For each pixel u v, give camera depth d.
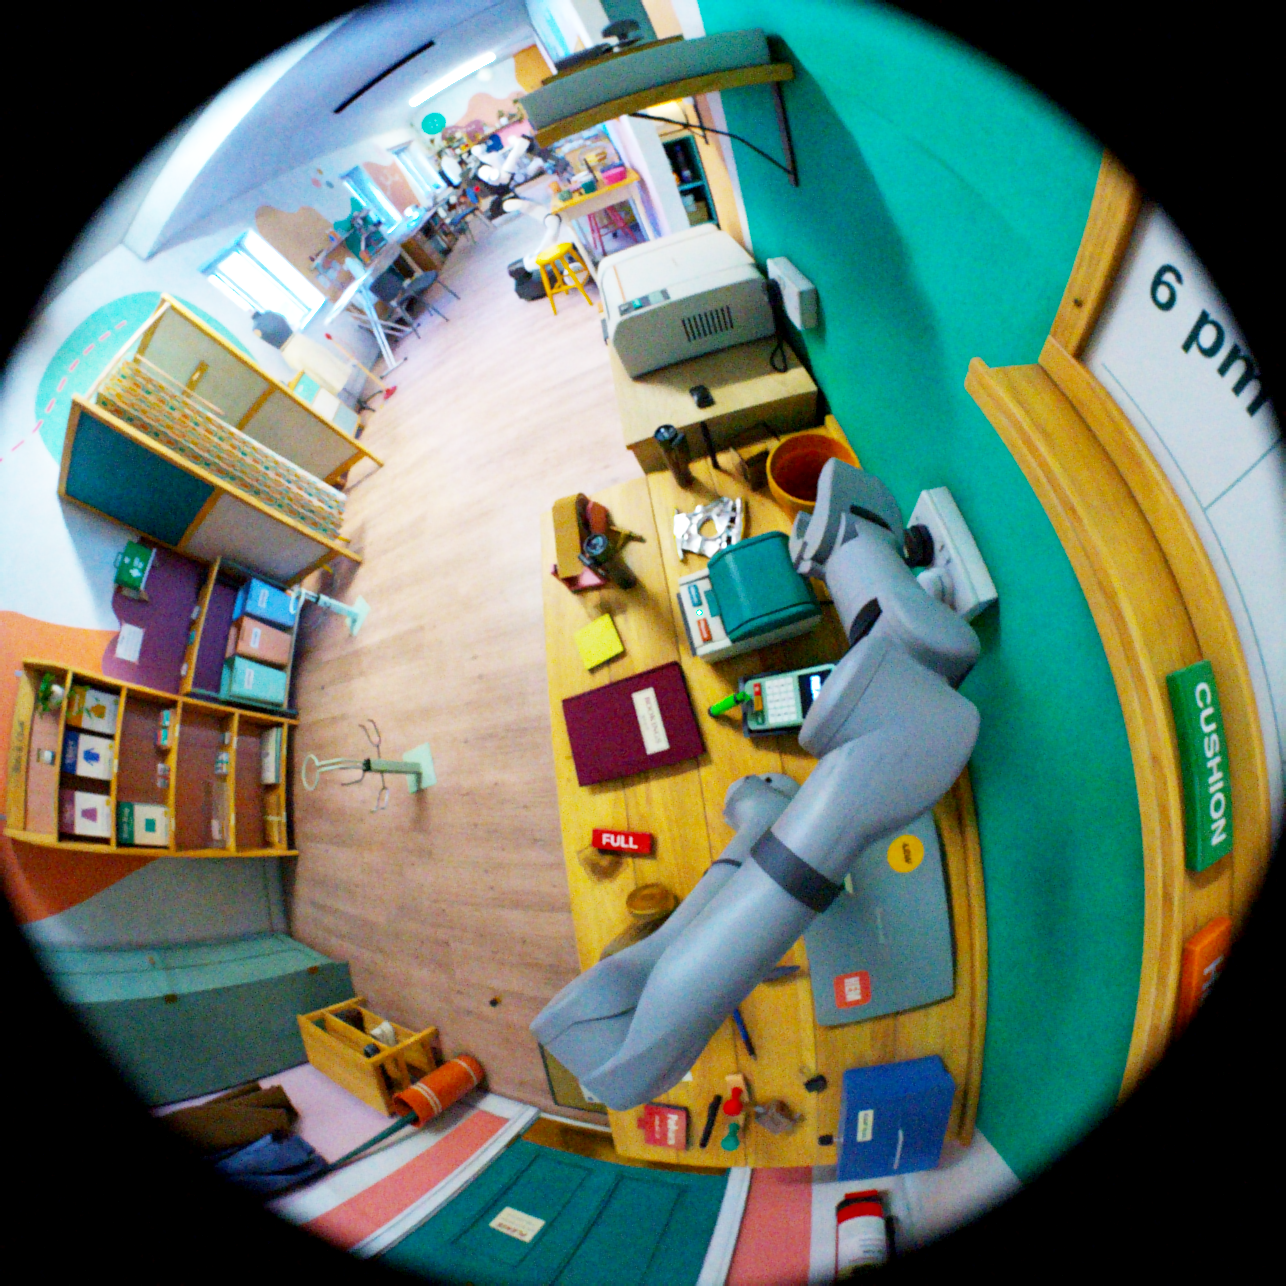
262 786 2.043
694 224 2.140
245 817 1.850
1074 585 0.209
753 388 0.715
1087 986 0.146
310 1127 0.612
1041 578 0.251
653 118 0.271
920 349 0.317
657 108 1.413
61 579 0.932
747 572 0.555
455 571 1.997
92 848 0.751
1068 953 0.188
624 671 0.705
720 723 0.623
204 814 1.585
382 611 2.146
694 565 0.716
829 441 0.563
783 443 0.581
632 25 0.202
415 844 1.623
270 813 1.927
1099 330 0.101
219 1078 0.593
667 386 0.792
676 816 0.603
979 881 0.395
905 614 0.194
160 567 1.604
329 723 2.081
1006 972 0.293
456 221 4.110
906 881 0.441
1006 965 0.298
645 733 0.642
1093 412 0.130
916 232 0.217
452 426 2.472
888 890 0.447
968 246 0.172
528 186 5.204
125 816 1.014
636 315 0.679
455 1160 0.675
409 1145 0.699
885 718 0.149
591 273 2.350
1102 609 0.125
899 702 0.148
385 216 4.115
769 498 0.702
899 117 0.129
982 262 0.169
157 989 0.635
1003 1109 0.182
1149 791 0.092
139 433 0.960
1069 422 0.145
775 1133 0.341
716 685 0.643
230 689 1.976
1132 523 0.120
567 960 1.251
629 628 0.725
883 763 0.144
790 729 0.554
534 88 4.060
